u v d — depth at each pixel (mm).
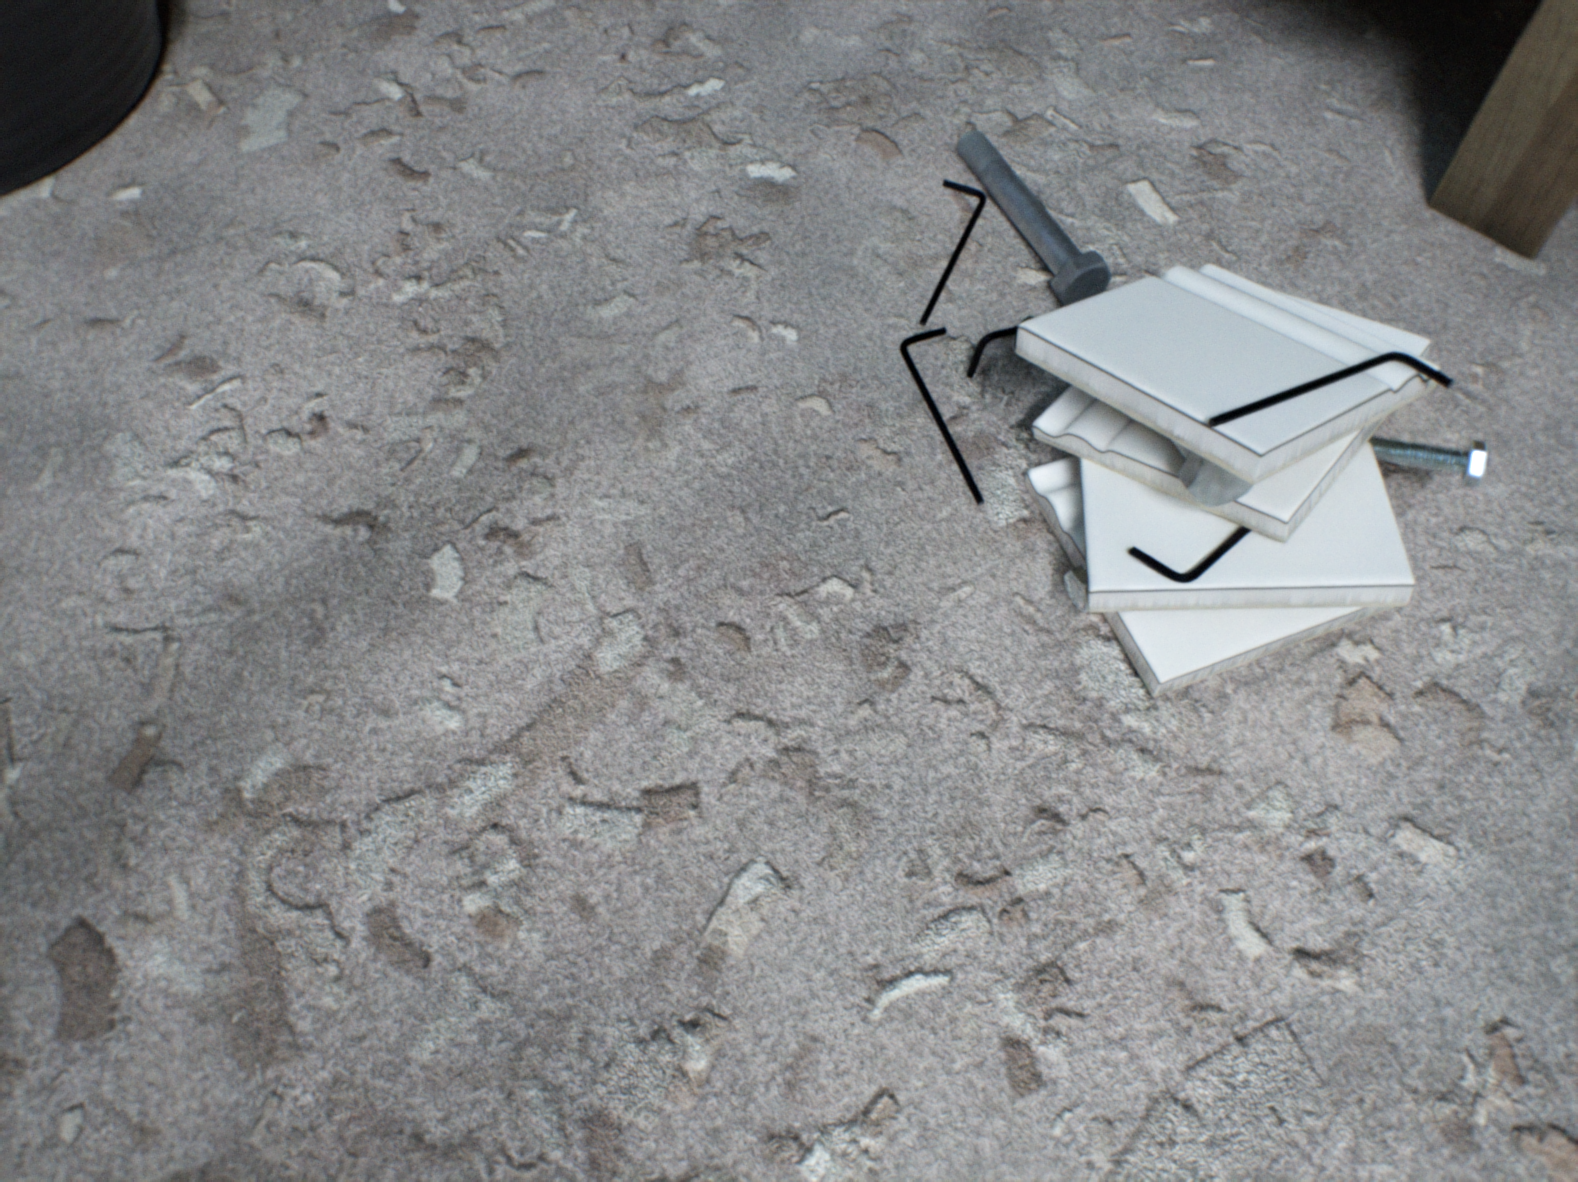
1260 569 460
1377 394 441
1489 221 642
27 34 609
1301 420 424
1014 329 576
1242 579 458
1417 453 513
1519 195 620
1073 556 527
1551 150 591
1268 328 483
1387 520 466
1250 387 443
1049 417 528
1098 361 461
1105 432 508
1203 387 444
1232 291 511
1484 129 608
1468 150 622
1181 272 528
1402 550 455
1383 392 443
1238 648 487
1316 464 463
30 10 604
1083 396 532
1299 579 453
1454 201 649
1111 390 459
